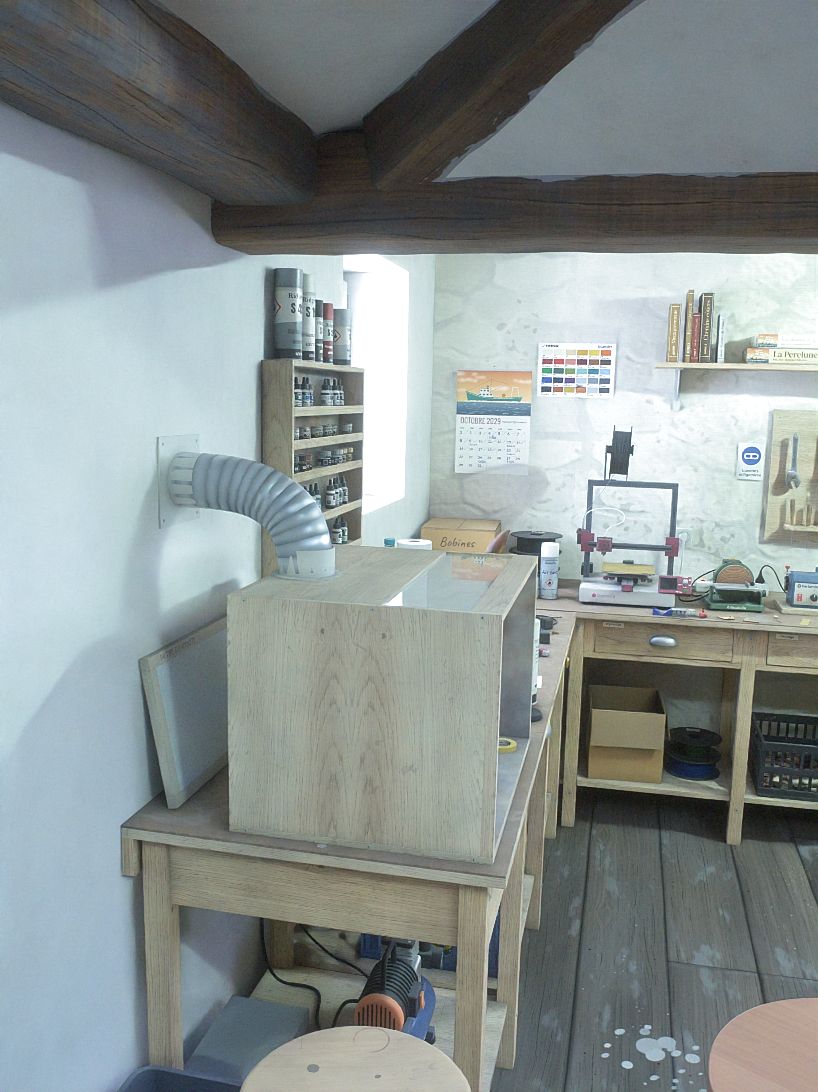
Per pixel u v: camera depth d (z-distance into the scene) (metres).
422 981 2.000
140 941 1.686
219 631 1.905
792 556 3.676
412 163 1.633
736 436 3.659
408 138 1.597
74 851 1.461
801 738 3.567
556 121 1.515
